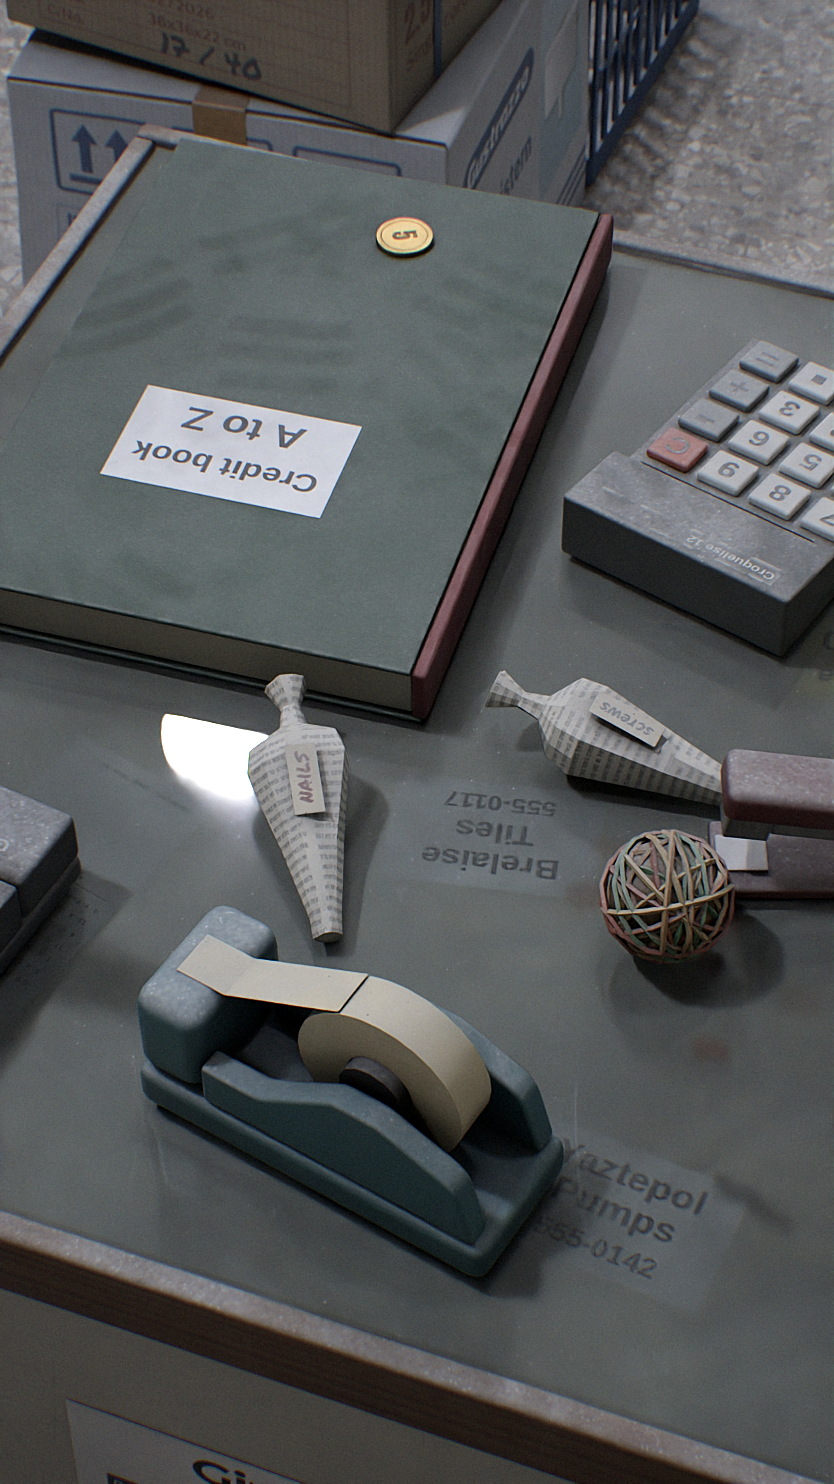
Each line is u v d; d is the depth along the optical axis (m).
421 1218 0.997
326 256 1.333
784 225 2.759
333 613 1.179
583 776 1.145
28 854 1.086
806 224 2.760
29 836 1.092
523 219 1.349
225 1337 1.008
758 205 2.780
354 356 1.286
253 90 2.302
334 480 1.231
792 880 1.112
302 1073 1.037
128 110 2.348
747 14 2.992
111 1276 1.007
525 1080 0.999
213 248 1.338
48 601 1.194
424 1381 0.978
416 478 1.232
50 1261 1.015
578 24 2.600
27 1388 1.147
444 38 2.300
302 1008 1.039
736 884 1.111
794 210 2.774
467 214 1.352
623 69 2.924
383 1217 1.006
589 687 1.148
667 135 2.856
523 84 2.455
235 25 2.264
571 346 1.314
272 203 1.360
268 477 1.233
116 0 2.305
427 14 2.252
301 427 1.254
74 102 2.363
